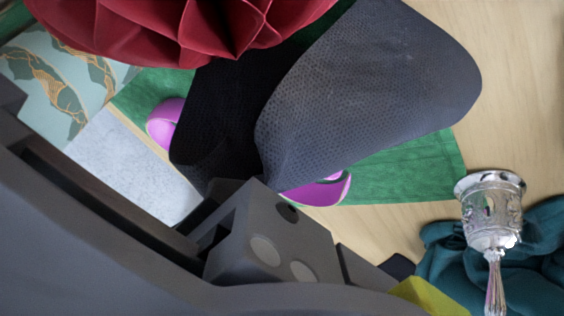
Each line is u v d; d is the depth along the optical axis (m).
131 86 0.328
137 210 0.059
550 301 0.240
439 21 0.183
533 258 0.300
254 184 0.068
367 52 0.155
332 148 0.149
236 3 0.109
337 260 0.067
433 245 0.356
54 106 0.181
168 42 0.118
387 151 0.283
